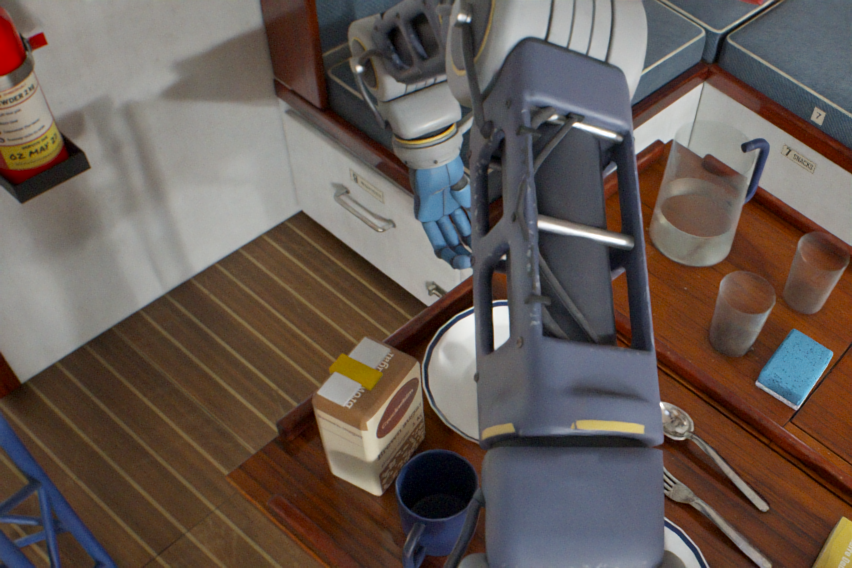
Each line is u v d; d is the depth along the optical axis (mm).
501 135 479
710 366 1150
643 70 1953
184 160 1718
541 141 477
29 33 1313
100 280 1710
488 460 416
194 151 1727
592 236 469
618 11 505
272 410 1781
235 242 1971
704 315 1198
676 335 1167
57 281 1624
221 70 1667
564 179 472
